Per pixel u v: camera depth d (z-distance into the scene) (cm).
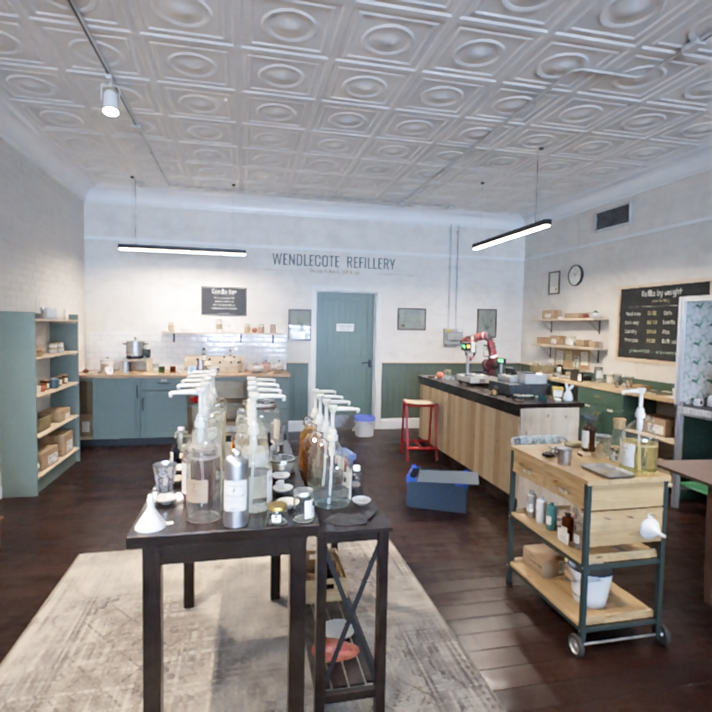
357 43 303.0
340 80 349.1
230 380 632.8
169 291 667.6
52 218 535.2
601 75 335.6
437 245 745.5
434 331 752.4
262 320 696.3
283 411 647.8
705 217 470.5
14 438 424.5
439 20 278.7
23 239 465.3
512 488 292.8
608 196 593.3
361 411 746.2
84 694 202.7
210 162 530.2
